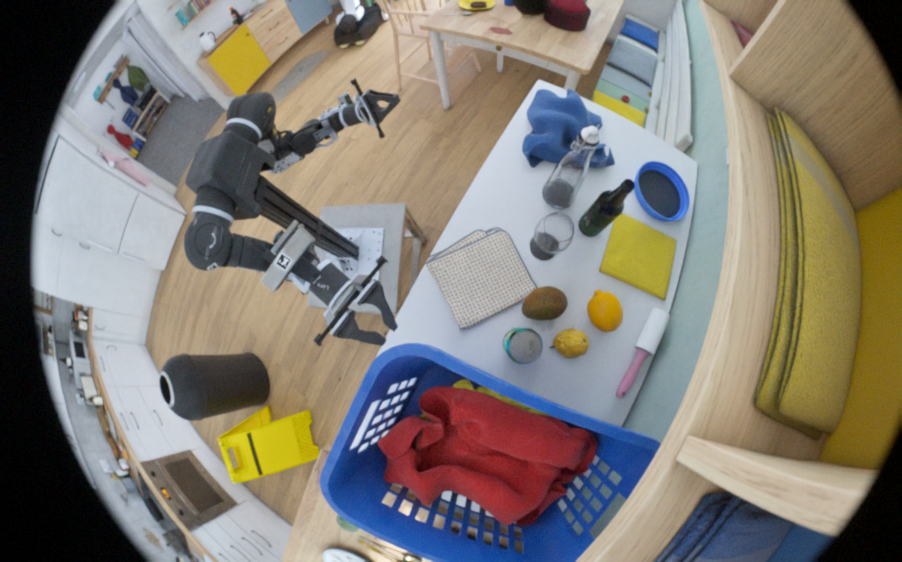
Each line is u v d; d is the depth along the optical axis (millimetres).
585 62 998
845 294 87
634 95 1317
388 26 2112
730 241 131
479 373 348
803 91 100
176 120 2043
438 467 409
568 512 486
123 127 1417
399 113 1796
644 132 720
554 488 457
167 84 1831
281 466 975
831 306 87
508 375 572
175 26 645
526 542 364
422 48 1987
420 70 1908
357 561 416
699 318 478
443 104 1754
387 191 1650
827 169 113
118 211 795
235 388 1050
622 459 397
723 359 108
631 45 1459
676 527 83
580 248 635
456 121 1771
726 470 62
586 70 988
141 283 1236
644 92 1330
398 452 426
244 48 1448
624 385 529
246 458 798
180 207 1626
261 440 936
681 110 831
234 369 1110
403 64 1934
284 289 1509
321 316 1476
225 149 332
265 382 1329
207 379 867
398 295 1060
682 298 576
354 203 1634
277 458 977
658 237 637
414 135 1746
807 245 100
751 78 144
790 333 99
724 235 486
